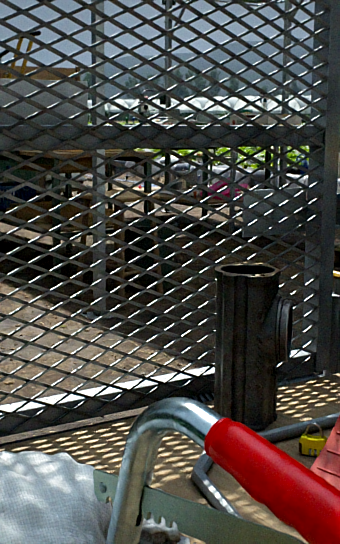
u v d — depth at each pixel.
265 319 1.068
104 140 1.061
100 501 0.660
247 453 0.517
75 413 1.103
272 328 1.066
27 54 0.987
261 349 1.071
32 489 0.697
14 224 5.135
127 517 0.623
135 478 0.610
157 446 0.605
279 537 0.518
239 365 1.084
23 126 1.001
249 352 1.070
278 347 1.075
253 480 0.509
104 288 3.991
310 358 1.320
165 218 7.920
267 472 0.503
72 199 1.047
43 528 0.675
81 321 1.082
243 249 6.096
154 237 1.123
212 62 1.132
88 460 0.994
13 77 9.485
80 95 1.033
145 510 0.618
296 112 1.223
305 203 1.261
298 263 5.522
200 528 0.573
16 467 0.729
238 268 1.141
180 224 7.490
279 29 1.184
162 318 3.994
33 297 4.430
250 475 0.511
